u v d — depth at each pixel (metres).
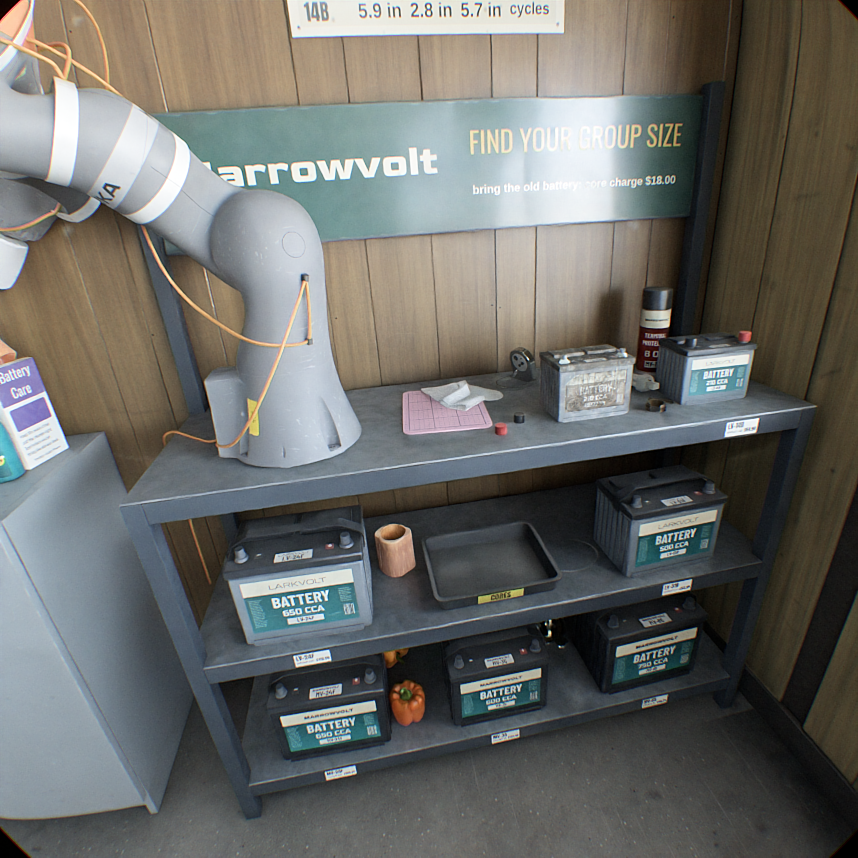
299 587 0.909
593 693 1.205
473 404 1.013
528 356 1.102
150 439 1.158
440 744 1.116
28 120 0.522
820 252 0.931
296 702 1.031
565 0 0.956
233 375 0.844
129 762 1.044
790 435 0.951
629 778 1.131
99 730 0.967
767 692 1.209
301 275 0.730
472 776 1.162
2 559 0.787
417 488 1.343
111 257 0.994
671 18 1.000
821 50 0.854
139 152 0.593
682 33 1.015
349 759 1.095
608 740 1.218
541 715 1.162
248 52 0.901
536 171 1.050
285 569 0.885
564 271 1.176
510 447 0.843
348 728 1.084
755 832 1.002
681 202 1.133
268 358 0.782
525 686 1.135
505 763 1.185
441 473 0.828
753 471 1.180
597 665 1.203
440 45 0.950
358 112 0.949
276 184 0.973
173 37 0.871
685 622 1.148
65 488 0.958
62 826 1.094
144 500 0.756
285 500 0.796
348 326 1.137
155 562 0.798
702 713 1.263
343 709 1.057
